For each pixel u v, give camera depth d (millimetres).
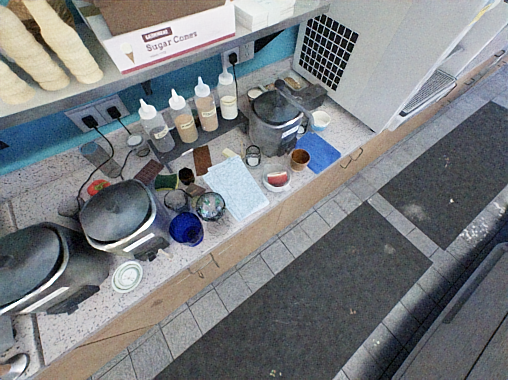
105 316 663
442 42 682
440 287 1575
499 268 1471
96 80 503
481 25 966
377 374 1326
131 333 1087
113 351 1128
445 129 2353
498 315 1176
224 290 1517
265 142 885
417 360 1235
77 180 890
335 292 1530
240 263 1609
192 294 1344
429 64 733
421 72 761
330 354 1358
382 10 762
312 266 1612
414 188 1973
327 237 1723
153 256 698
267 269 1595
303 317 1450
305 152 893
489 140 2285
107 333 832
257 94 1068
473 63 1379
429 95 1024
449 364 1087
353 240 1719
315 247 1682
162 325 1405
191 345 1357
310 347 1372
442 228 1792
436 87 1088
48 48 536
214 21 555
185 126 808
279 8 634
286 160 972
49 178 866
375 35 817
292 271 1591
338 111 1139
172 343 1362
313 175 938
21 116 454
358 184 1978
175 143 890
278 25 670
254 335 1392
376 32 809
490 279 1437
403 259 1659
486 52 1438
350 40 900
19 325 651
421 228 1787
